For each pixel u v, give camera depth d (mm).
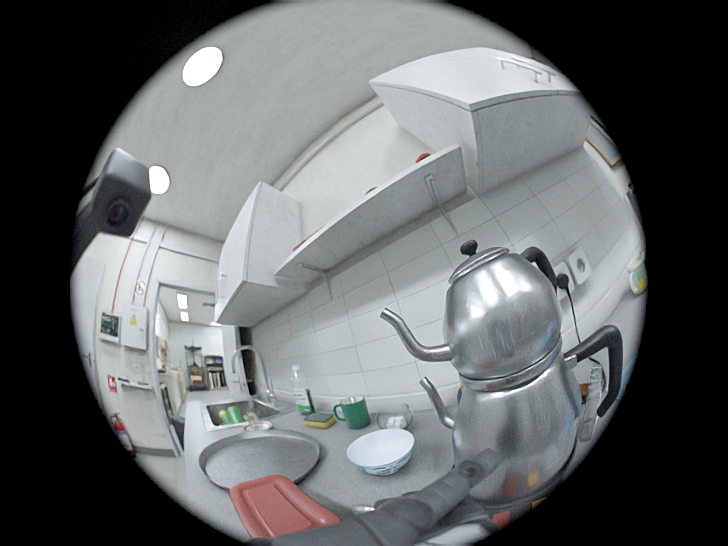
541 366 58
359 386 518
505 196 342
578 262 162
